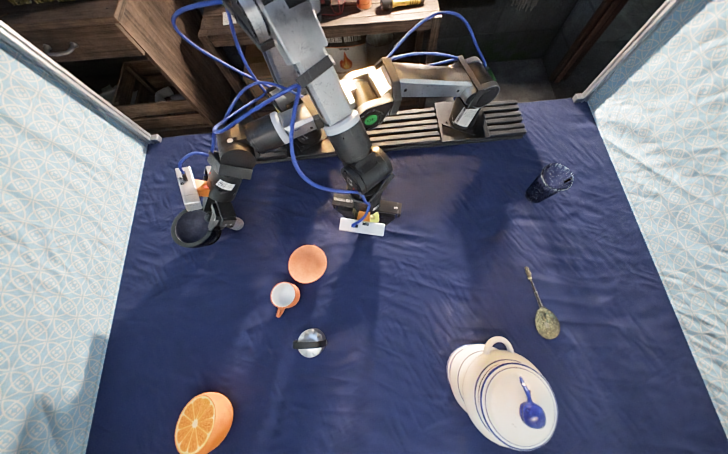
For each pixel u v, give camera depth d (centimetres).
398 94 48.5
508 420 35.6
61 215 54.6
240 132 47.5
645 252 64.0
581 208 67.8
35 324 48.9
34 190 50.7
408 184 71.3
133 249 68.0
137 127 72.6
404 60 157.0
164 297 64.1
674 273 59.1
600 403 54.8
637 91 63.2
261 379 58.0
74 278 55.9
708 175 51.4
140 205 71.8
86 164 60.4
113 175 66.5
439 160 73.3
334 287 63.6
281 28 31.6
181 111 140.3
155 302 63.8
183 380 58.4
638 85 62.9
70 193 56.6
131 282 65.4
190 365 59.3
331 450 53.7
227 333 61.1
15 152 48.5
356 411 55.7
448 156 73.6
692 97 52.8
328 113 38.1
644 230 64.8
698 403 54.3
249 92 177.2
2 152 46.8
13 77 49.2
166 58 112.0
